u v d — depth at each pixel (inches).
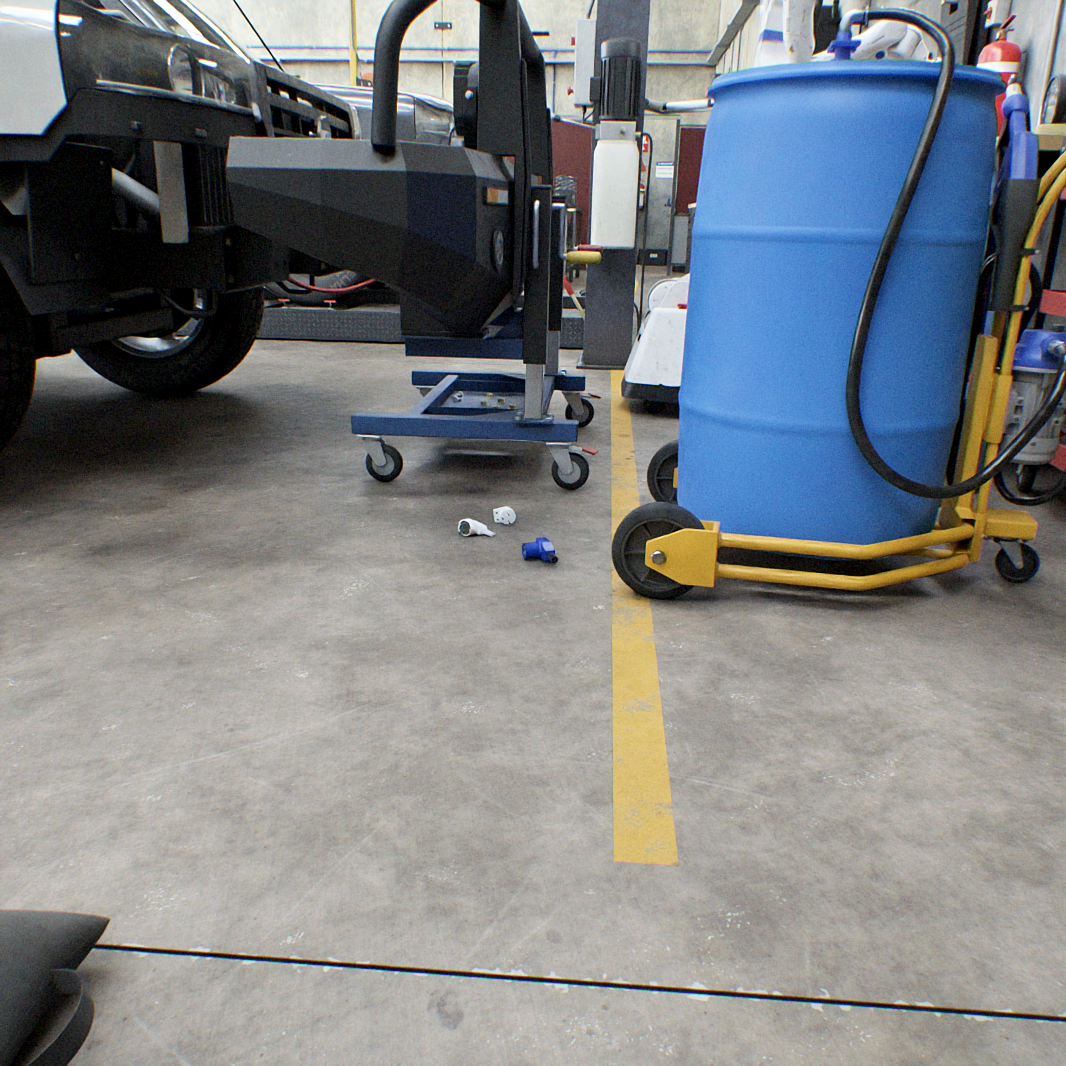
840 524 67.80
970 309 66.91
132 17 202.98
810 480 66.99
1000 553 75.39
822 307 63.33
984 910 38.85
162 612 66.06
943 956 36.33
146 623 64.23
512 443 119.07
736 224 65.45
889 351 63.85
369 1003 33.53
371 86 473.19
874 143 60.10
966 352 68.55
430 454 112.49
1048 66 143.34
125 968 34.83
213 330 138.79
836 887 40.00
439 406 111.51
